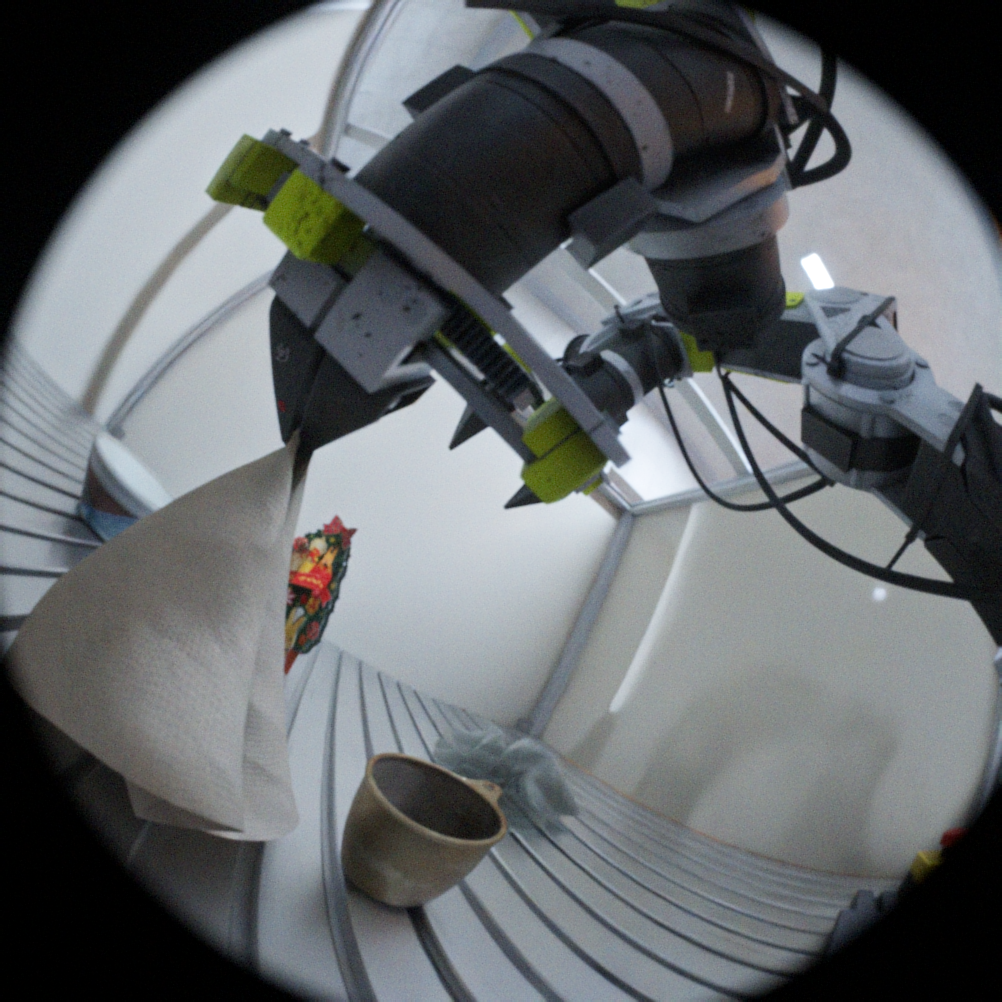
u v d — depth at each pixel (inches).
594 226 2.00
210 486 3.19
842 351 3.44
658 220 2.55
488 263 2.18
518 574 27.92
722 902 3.18
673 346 9.02
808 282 33.75
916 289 17.97
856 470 3.97
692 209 1.98
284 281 2.10
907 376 2.55
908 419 2.47
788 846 5.57
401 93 18.84
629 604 27.74
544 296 64.70
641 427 73.32
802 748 9.25
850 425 3.65
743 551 21.11
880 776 4.55
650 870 5.90
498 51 15.00
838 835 4.01
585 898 3.95
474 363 3.45
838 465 4.22
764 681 13.82
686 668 18.91
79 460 4.55
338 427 3.46
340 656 18.38
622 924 2.78
